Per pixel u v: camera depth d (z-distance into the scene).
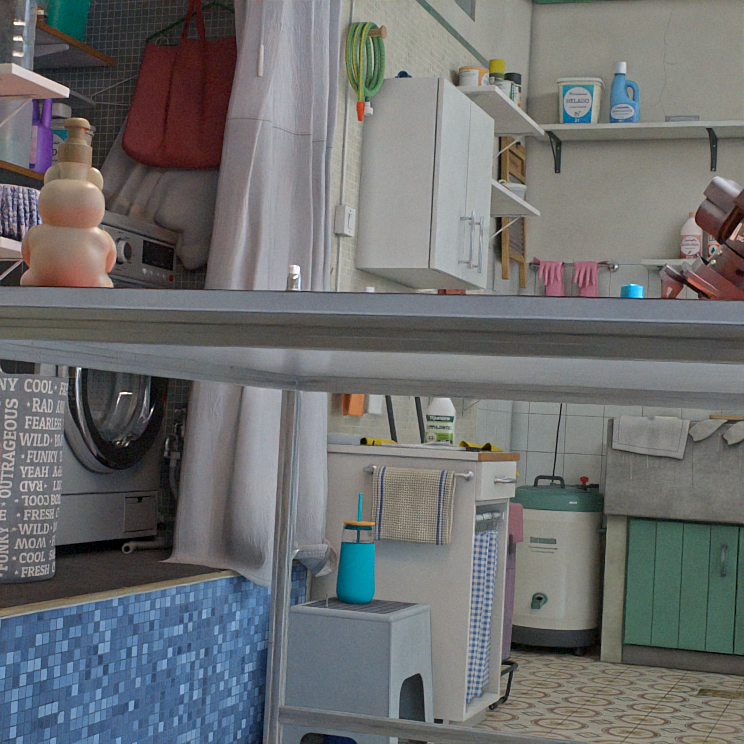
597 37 5.716
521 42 5.673
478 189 4.321
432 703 3.607
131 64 3.983
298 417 2.953
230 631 3.290
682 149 5.575
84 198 1.493
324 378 2.916
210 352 2.138
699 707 4.317
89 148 1.521
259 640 3.446
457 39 4.858
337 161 3.861
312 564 3.610
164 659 2.991
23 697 2.501
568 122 5.534
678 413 5.524
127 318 1.356
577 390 2.745
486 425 5.384
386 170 4.003
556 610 5.202
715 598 4.971
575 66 5.740
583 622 5.236
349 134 3.938
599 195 5.678
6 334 1.399
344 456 3.777
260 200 3.411
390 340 1.269
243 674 3.366
